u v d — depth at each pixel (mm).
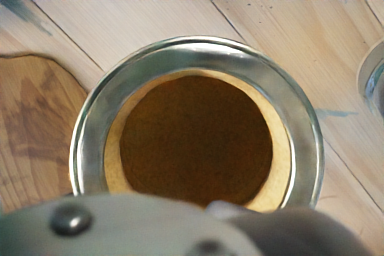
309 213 66
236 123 356
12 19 466
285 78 258
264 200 281
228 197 338
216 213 157
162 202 62
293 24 517
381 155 604
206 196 345
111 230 59
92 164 262
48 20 473
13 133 507
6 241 59
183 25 498
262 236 62
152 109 352
